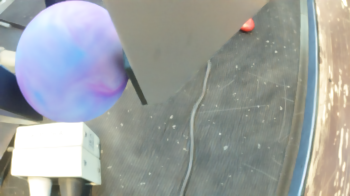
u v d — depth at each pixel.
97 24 0.050
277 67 0.360
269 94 0.335
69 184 0.235
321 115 0.300
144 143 0.309
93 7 0.053
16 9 0.524
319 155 0.269
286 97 0.331
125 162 0.296
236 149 0.297
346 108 0.301
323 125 0.291
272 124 0.310
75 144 0.243
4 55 0.323
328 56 0.356
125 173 0.289
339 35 0.385
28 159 0.234
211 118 0.322
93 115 0.058
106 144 0.310
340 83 0.326
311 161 0.268
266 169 0.279
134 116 0.330
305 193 0.246
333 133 0.283
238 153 0.294
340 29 0.395
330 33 0.387
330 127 0.288
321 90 0.321
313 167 0.262
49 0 0.438
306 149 0.300
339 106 0.304
